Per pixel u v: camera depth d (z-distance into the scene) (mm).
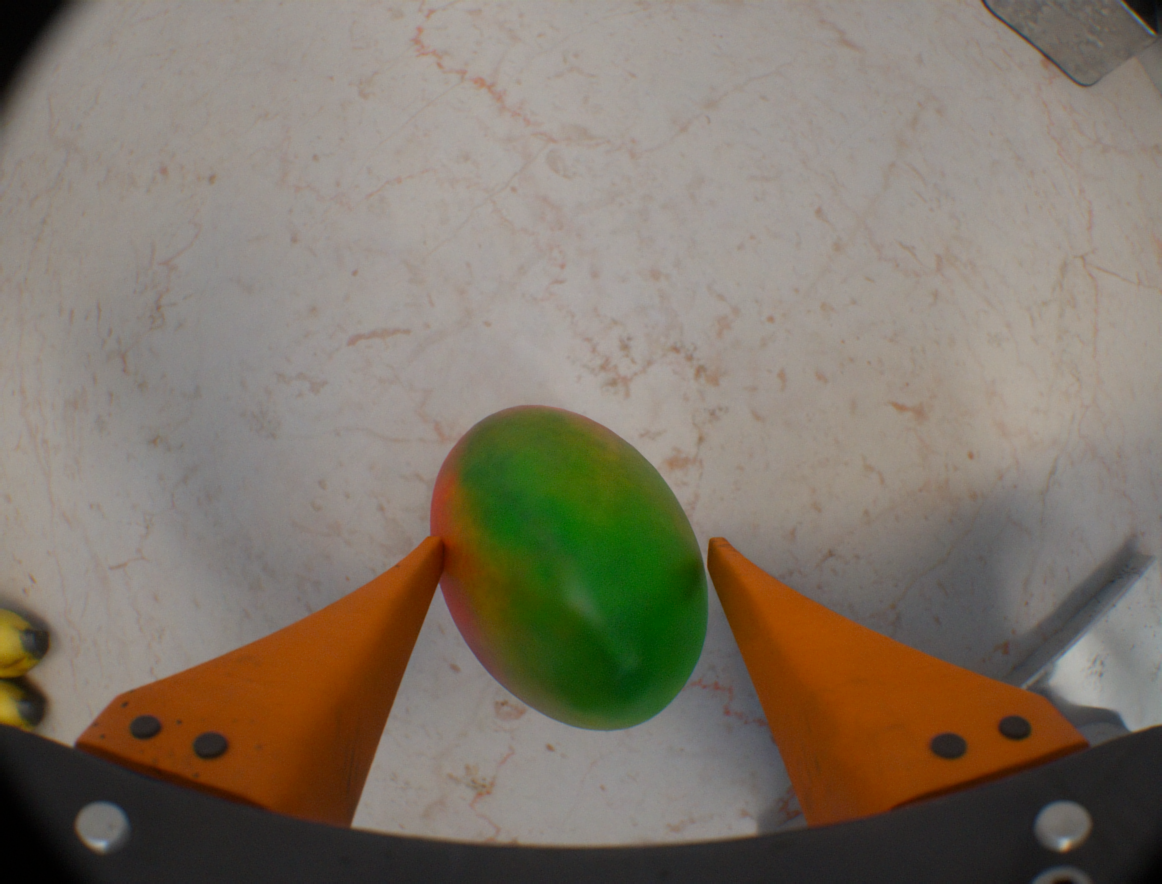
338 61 211
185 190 205
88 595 191
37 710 171
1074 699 187
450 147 209
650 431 205
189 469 197
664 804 196
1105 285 218
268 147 207
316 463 200
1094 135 225
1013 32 228
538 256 207
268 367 201
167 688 62
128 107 207
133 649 191
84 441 196
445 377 203
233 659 73
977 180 218
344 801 66
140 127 206
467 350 204
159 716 55
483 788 194
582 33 215
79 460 195
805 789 72
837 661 80
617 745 197
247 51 210
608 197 210
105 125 206
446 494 144
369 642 87
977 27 226
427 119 210
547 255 208
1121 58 184
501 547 125
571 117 212
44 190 202
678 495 204
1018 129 222
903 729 62
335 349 203
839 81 218
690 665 132
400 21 213
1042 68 227
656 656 118
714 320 208
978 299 213
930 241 214
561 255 208
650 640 117
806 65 218
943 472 208
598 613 114
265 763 53
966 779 51
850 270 212
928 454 208
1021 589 206
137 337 200
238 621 194
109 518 194
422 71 211
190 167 205
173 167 205
